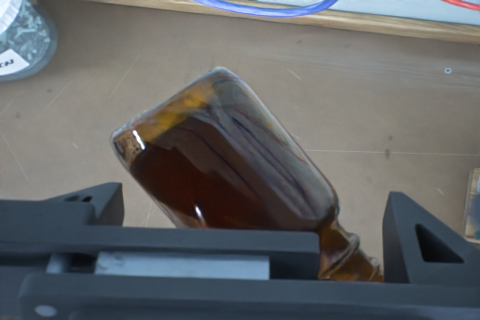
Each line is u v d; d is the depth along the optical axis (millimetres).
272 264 191
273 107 604
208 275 184
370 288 179
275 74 610
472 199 71
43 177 604
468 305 176
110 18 630
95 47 625
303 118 600
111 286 177
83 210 197
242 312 176
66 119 613
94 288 176
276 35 617
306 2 591
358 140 593
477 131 589
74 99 617
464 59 602
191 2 605
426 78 601
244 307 176
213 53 617
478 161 583
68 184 601
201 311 176
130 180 599
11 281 198
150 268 185
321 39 614
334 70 607
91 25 630
